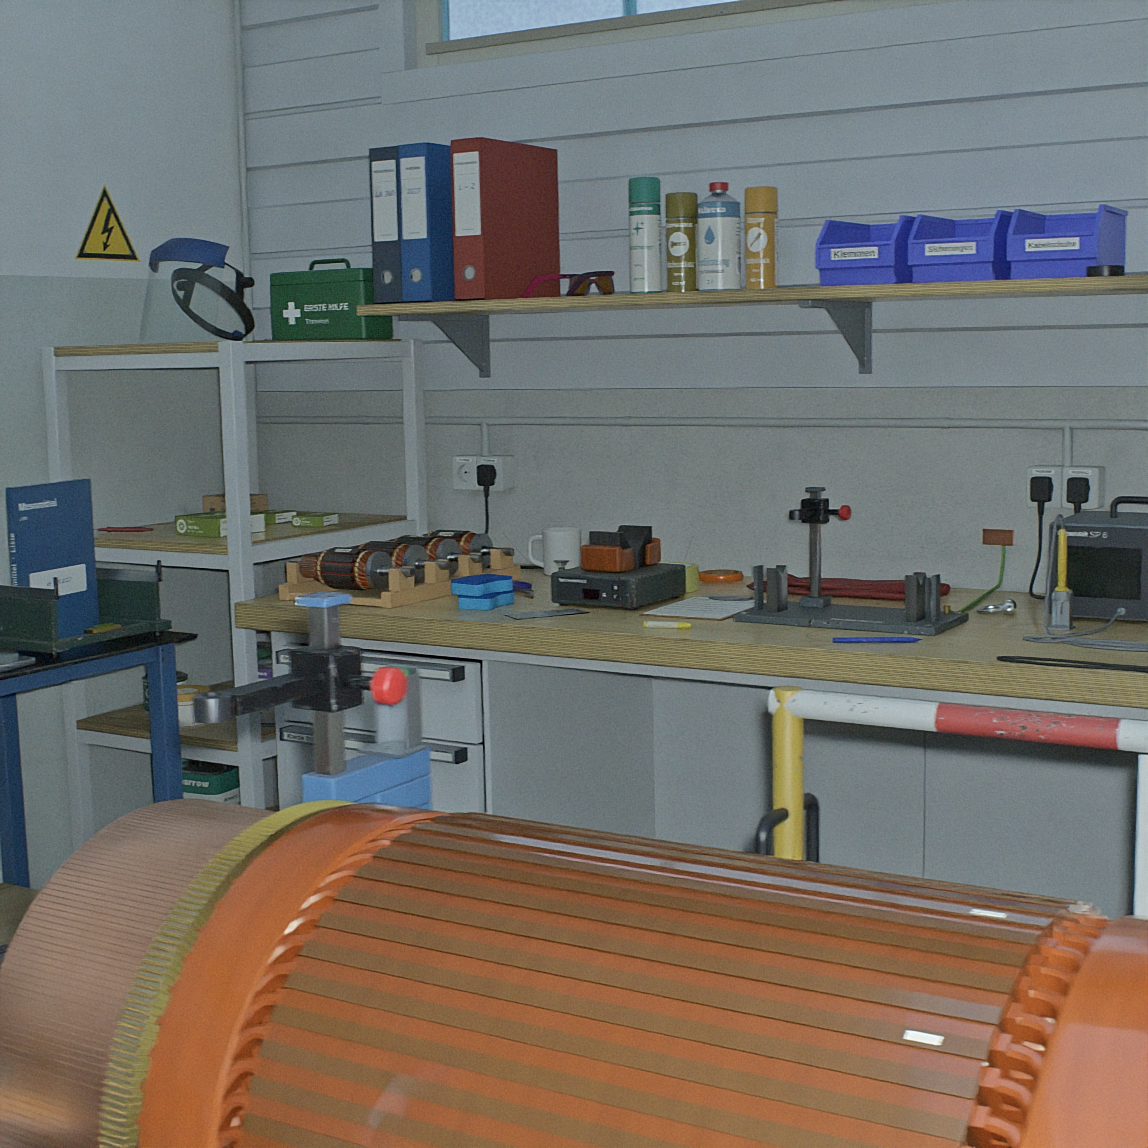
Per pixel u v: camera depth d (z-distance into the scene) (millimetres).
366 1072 866
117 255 3753
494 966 875
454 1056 848
